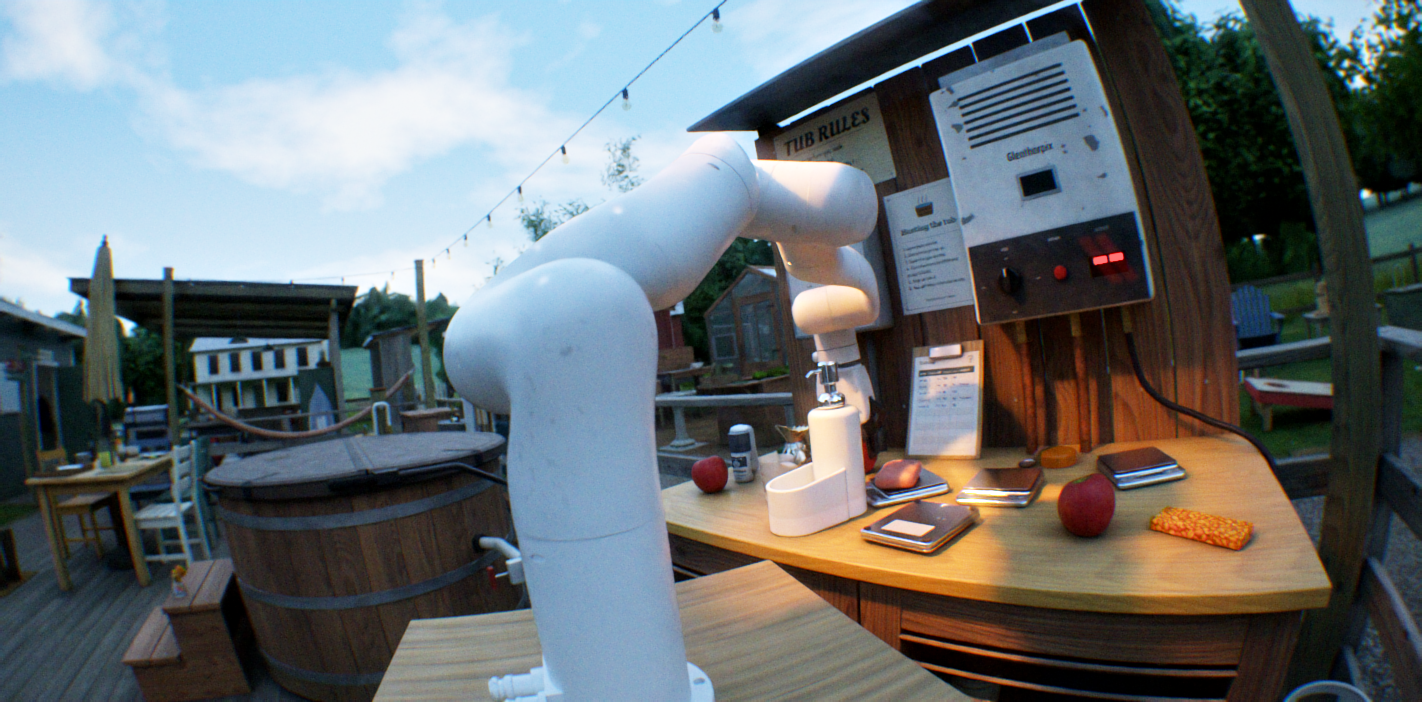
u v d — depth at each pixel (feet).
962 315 2.969
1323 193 1.284
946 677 2.200
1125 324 2.030
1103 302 1.966
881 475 2.303
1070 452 2.102
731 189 1.276
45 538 6.087
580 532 0.844
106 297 7.008
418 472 4.692
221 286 14.964
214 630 3.669
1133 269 1.834
